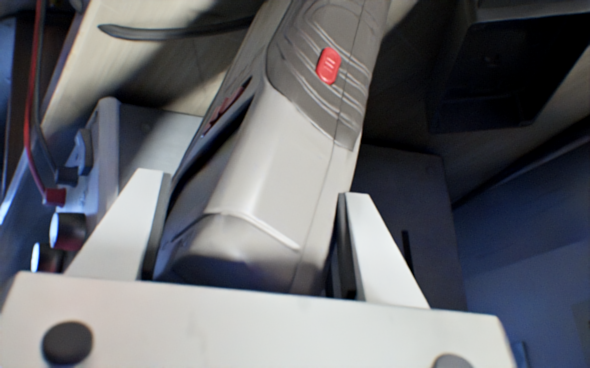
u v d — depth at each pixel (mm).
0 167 1193
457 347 94
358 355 90
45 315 87
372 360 90
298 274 141
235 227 138
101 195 362
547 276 530
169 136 393
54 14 798
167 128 394
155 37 329
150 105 408
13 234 617
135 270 125
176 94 398
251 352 87
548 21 328
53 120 417
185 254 137
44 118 415
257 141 155
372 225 150
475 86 388
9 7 788
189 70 373
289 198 150
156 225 141
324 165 162
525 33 337
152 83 384
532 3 288
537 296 536
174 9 321
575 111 462
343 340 91
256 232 140
